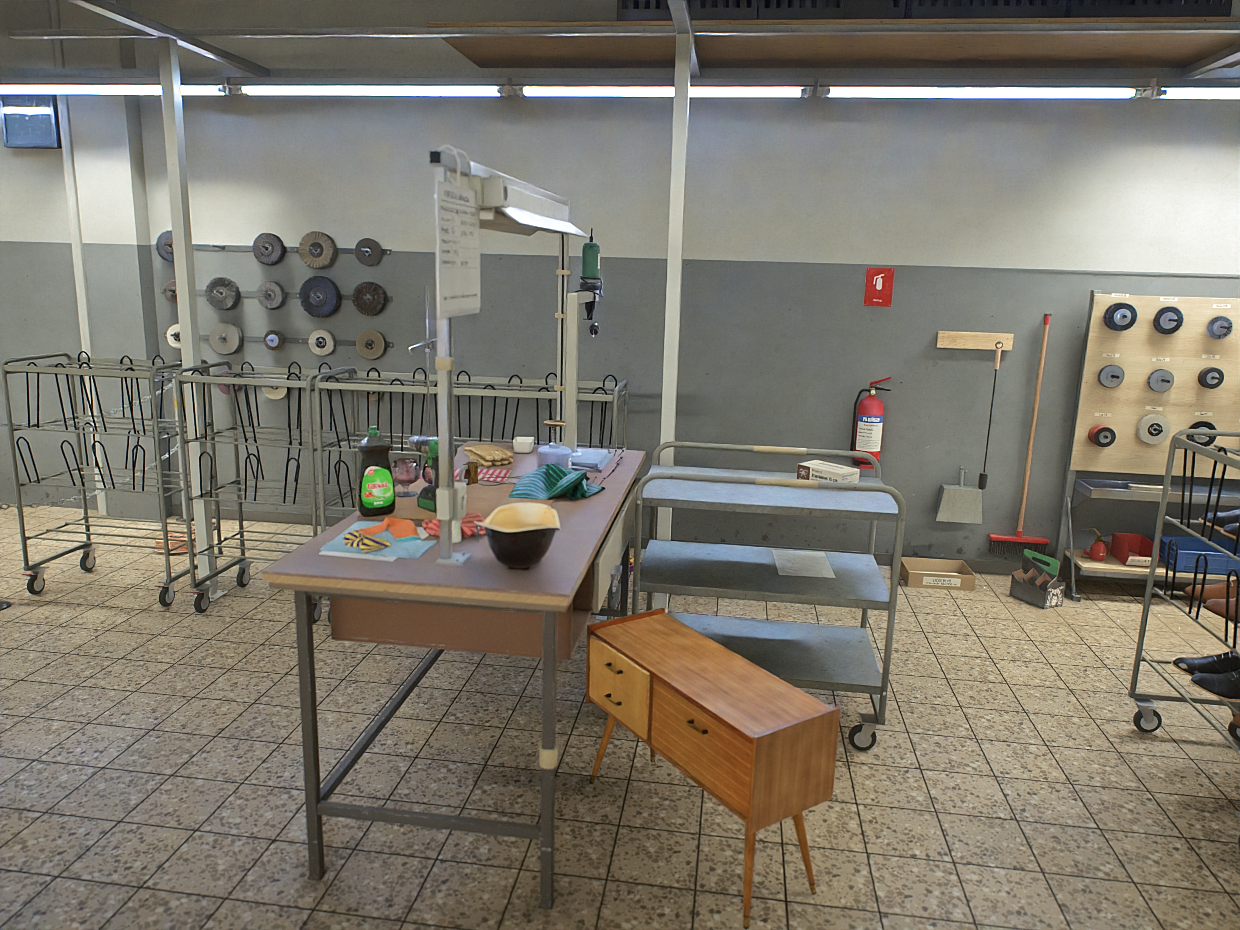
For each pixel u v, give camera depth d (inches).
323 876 96.70
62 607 167.33
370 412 214.87
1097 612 179.84
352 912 91.50
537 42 160.34
